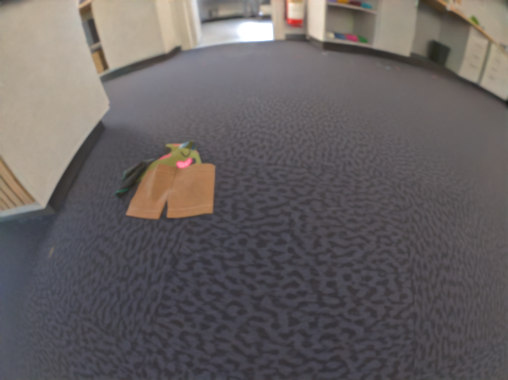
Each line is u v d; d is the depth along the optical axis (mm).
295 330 317
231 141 642
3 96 202
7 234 452
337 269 381
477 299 273
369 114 733
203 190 509
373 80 1001
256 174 547
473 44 984
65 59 423
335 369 265
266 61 1194
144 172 570
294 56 1274
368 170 539
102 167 624
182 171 562
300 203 483
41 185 409
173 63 1408
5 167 263
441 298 304
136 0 965
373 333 295
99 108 701
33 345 231
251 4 4367
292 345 301
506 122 953
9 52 157
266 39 1783
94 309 332
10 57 171
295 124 685
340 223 444
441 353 231
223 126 700
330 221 448
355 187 504
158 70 1331
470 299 280
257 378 268
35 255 405
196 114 773
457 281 317
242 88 905
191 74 1129
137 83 1194
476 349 198
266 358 290
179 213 479
